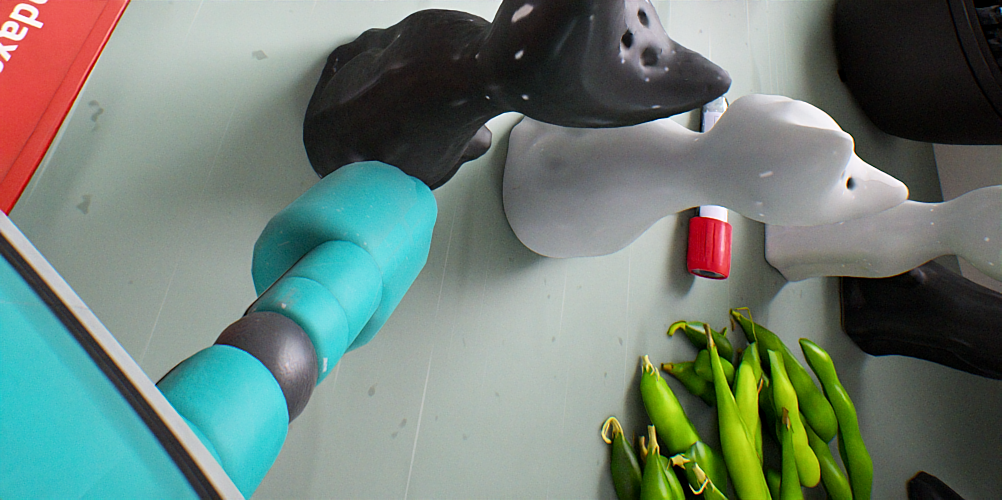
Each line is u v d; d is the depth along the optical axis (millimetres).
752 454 196
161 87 150
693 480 191
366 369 159
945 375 331
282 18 173
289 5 176
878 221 241
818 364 240
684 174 153
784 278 276
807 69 345
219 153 154
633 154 164
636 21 100
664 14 281
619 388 204
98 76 143
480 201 194
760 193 132
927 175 402
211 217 148
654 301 225
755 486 191
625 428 201
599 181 169
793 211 129
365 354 160
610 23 89
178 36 156
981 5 303
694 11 296
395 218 91
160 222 142
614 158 167
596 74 95
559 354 194
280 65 169
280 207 158
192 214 146
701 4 302
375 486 152
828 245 250
